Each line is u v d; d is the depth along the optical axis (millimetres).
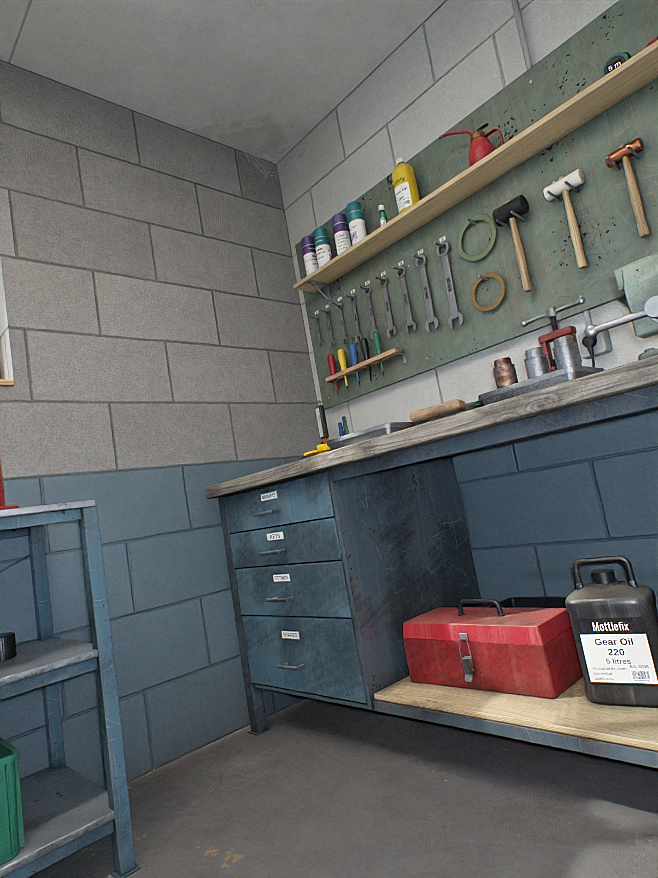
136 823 1535
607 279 1683
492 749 1595
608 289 1682
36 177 2028
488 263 1968
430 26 2158
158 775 1818
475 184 1941
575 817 1226
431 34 2156
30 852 1202
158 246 2302
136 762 1837
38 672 1272
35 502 1799
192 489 2171
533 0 1862
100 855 1410
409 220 2108
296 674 1844
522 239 1874
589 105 1634
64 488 1865
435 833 1251
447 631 1565
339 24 2124
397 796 1432
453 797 1383
